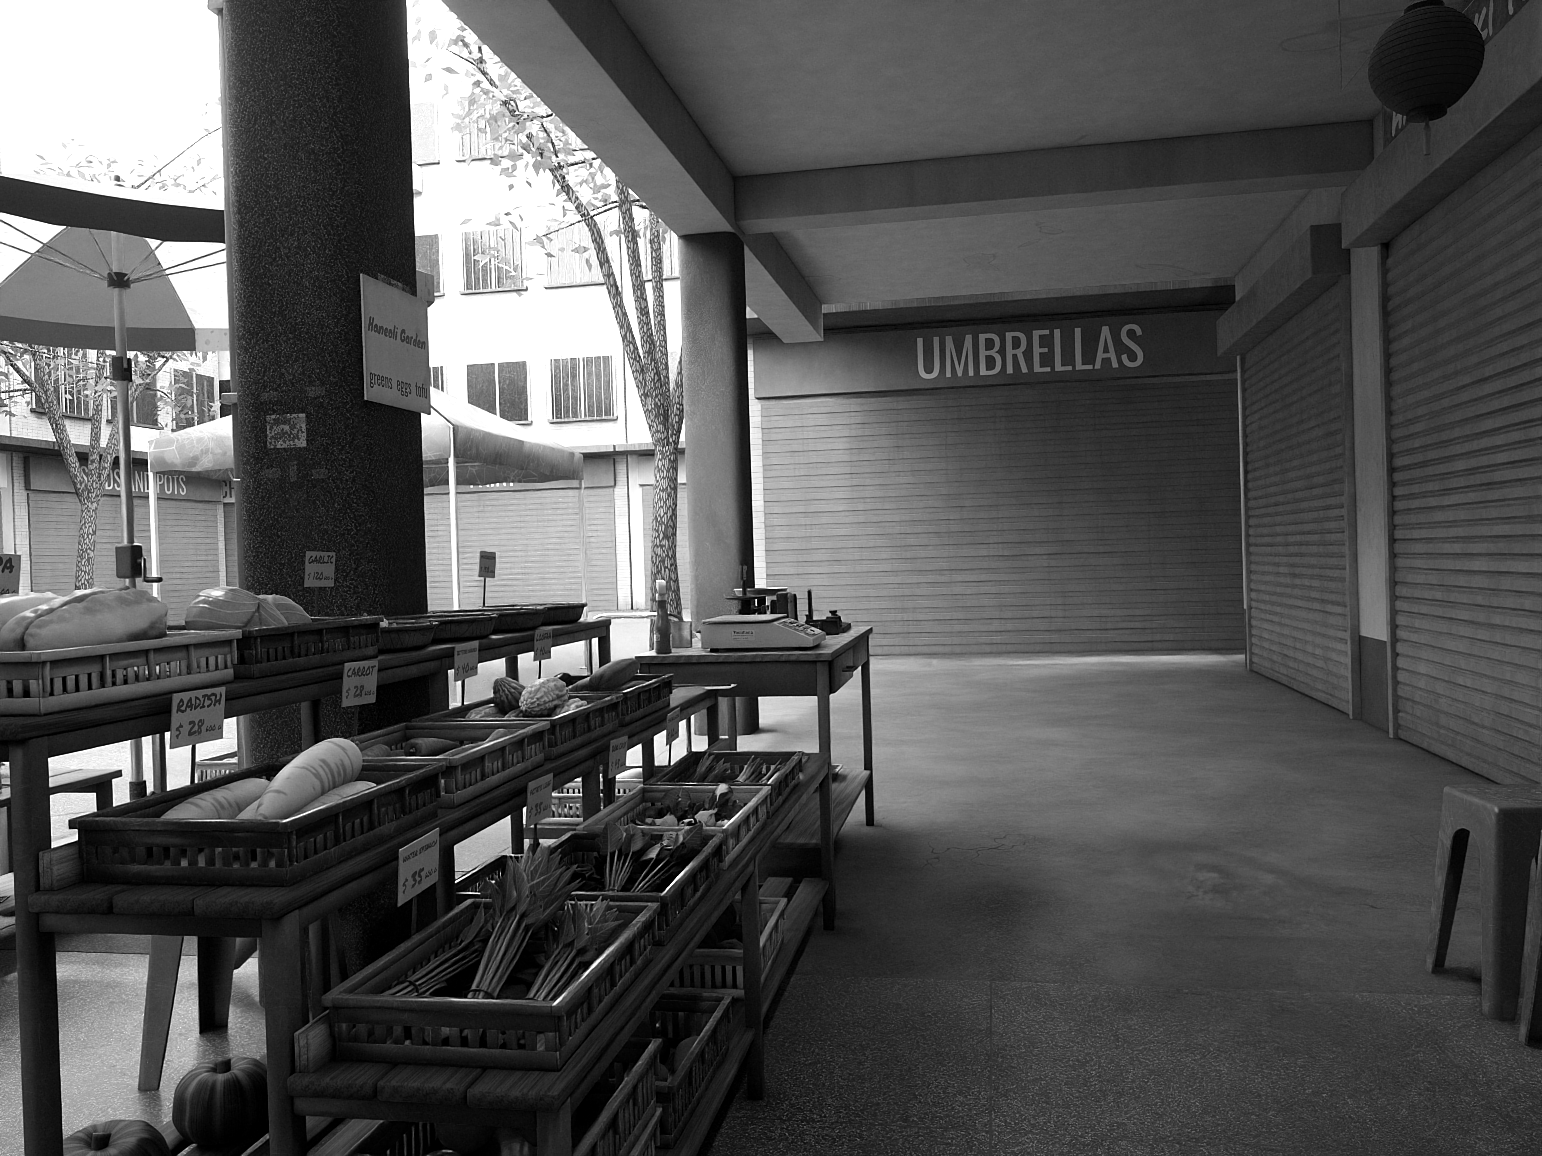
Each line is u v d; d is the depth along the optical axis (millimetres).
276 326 2936
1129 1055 2546
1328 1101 2310
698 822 2290
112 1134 1756
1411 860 4014
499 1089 1314
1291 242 8497
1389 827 4482
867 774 4686
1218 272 10292
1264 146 6758
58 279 4680
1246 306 8979
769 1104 2371
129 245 4562
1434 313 5758
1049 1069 2490
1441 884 2943
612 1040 1499
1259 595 9741
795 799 2864
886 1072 2500
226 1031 2838
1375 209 5960
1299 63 5842
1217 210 8375
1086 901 3665
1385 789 5162
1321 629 7917
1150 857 4158
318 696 2041
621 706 2693
